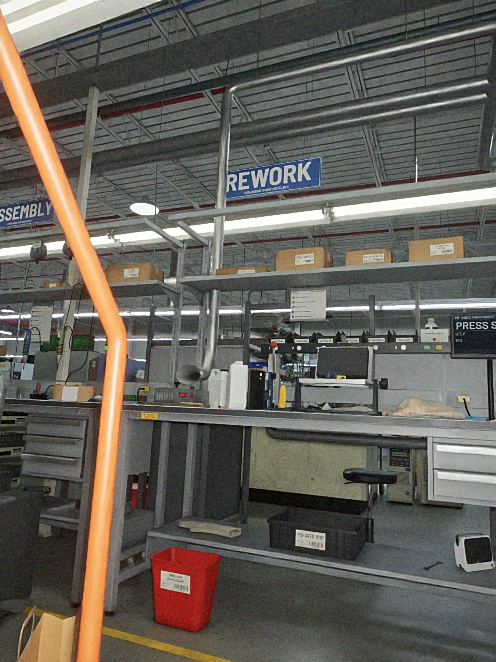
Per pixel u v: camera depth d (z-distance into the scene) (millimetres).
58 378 3338
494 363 2332
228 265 13348
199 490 2867
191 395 2268
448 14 5519
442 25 4184
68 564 2650
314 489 4505
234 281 2618
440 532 3840
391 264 2244
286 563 2407
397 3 2853
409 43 2602
